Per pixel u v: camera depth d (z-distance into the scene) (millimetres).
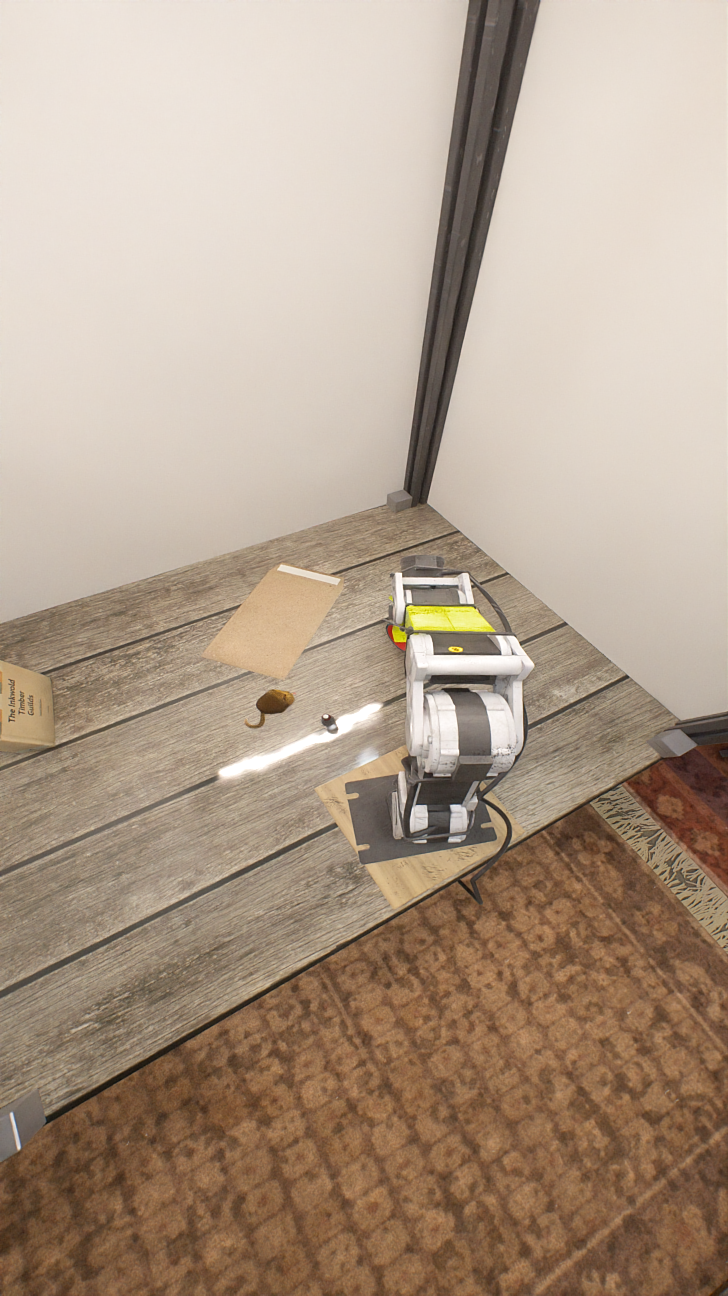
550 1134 880
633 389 425
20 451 472
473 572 791
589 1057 944
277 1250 790
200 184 348
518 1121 889
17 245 334
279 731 619
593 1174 853
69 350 409
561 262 410
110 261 366
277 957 481
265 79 314
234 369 495
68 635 691
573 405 488
